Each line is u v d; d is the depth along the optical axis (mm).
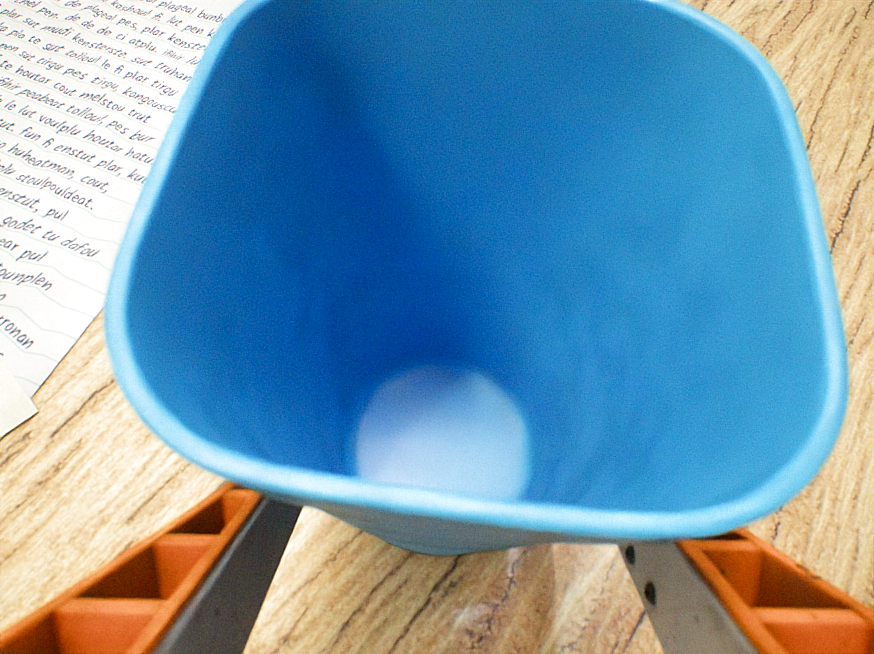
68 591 63
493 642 128
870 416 154
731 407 61
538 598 132
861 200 187
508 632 129
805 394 50
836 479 147
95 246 168
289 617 128
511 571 134
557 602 132
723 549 72
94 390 150
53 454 142
